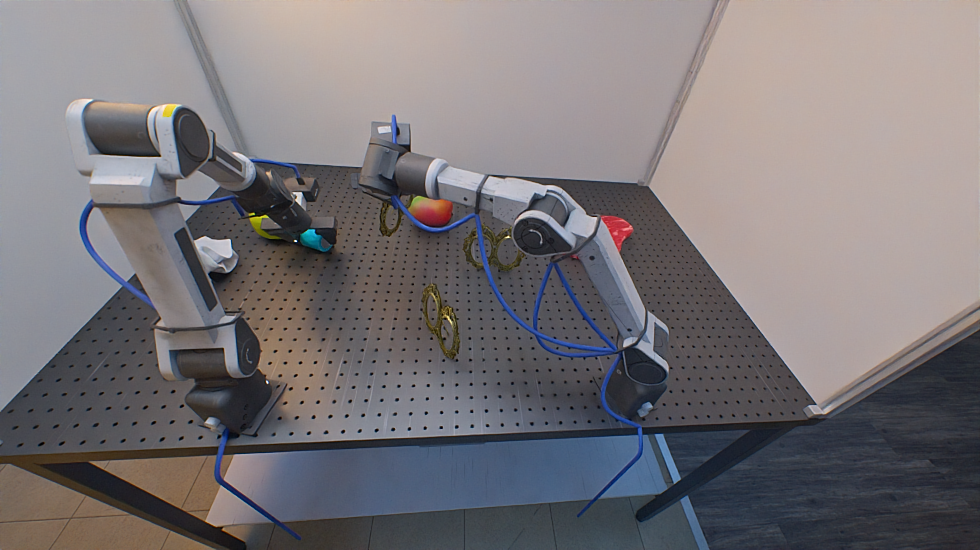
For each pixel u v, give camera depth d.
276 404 0.568
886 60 0.579
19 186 0.535
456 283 0.813
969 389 1.856
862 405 1.709
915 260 0.538
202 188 0.923
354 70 0.965
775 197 0.775
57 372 0.567
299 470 1.048
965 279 0.485
